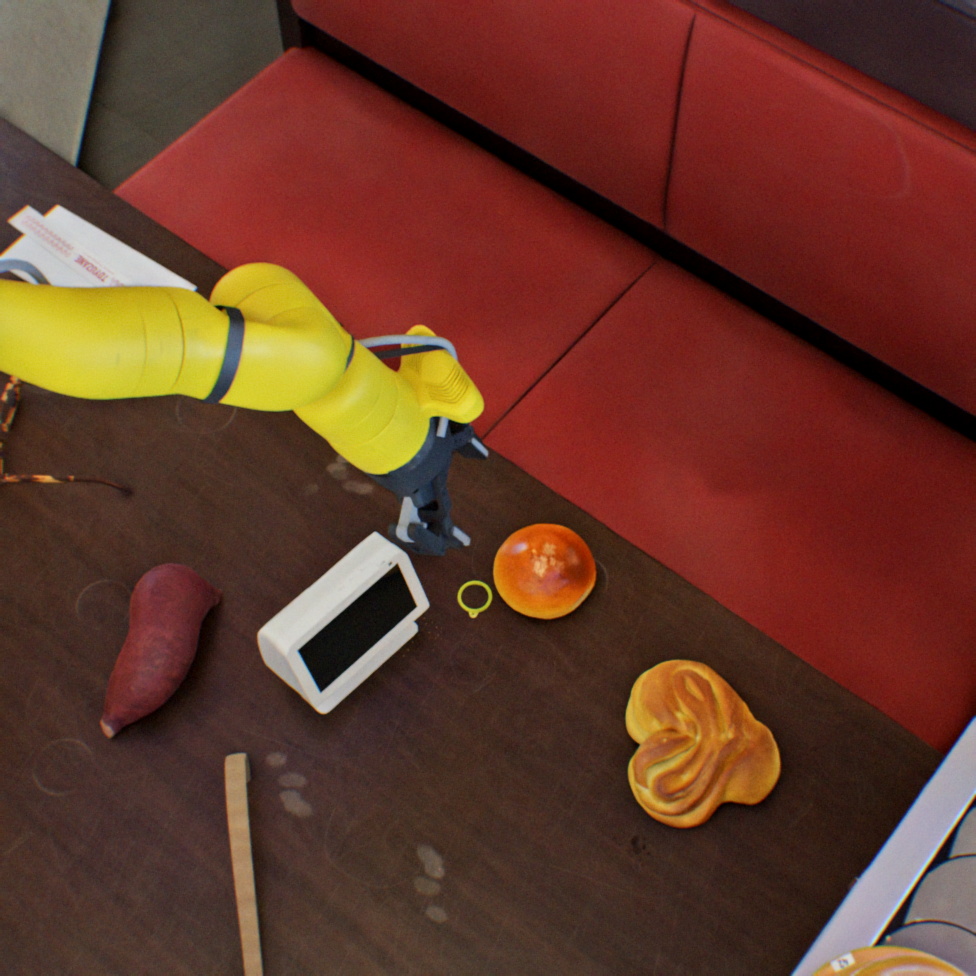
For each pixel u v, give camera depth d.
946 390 1.910
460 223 2.186
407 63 2.169
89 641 1.539
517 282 2.133
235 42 3.025
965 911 1.088
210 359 1.004
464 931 1.391
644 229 2.177
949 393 1.911
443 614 1.554
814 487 1.962
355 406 1.123
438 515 1.292
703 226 1.991
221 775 1.467
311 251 2.160
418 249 2.162
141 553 1.590
